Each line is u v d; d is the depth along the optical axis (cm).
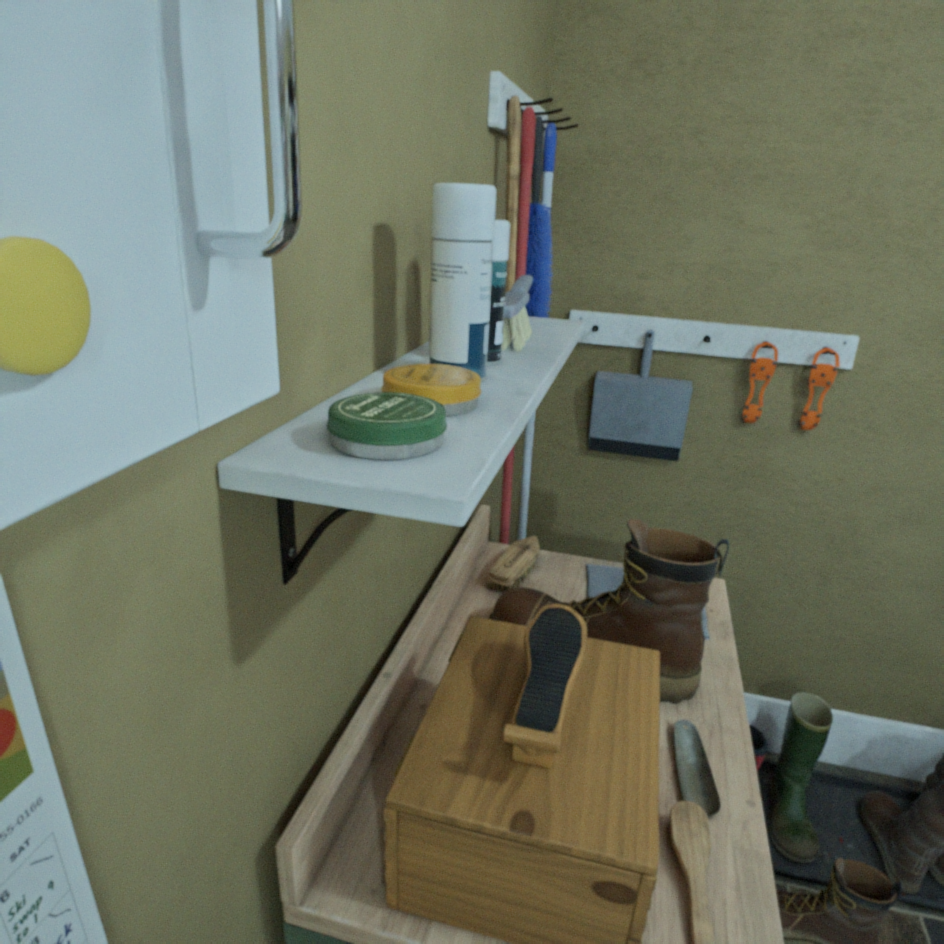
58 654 36.4
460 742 65.4
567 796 59.9
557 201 165.1
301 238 55.8
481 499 144.2
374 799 76.1
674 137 153.5
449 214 65.2
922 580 175.7
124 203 17.1
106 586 39.3
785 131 147.5
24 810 34.5
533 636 70.3
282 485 47.4
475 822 57.0
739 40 143.5
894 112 141.1
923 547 172.6
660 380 170.8
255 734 59.7
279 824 67.1
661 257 163.7
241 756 57.8
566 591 119.4
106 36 15.7
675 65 148.3
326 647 72.9
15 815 33.9
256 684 58.7
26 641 34.2
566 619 72.5
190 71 18.8
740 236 157.5
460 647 79.3
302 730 69.6
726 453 177.0
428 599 100.7
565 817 57.8
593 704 71.2
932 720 189.3
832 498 174.1
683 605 87.8
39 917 36.2
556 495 193.8
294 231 19.5
